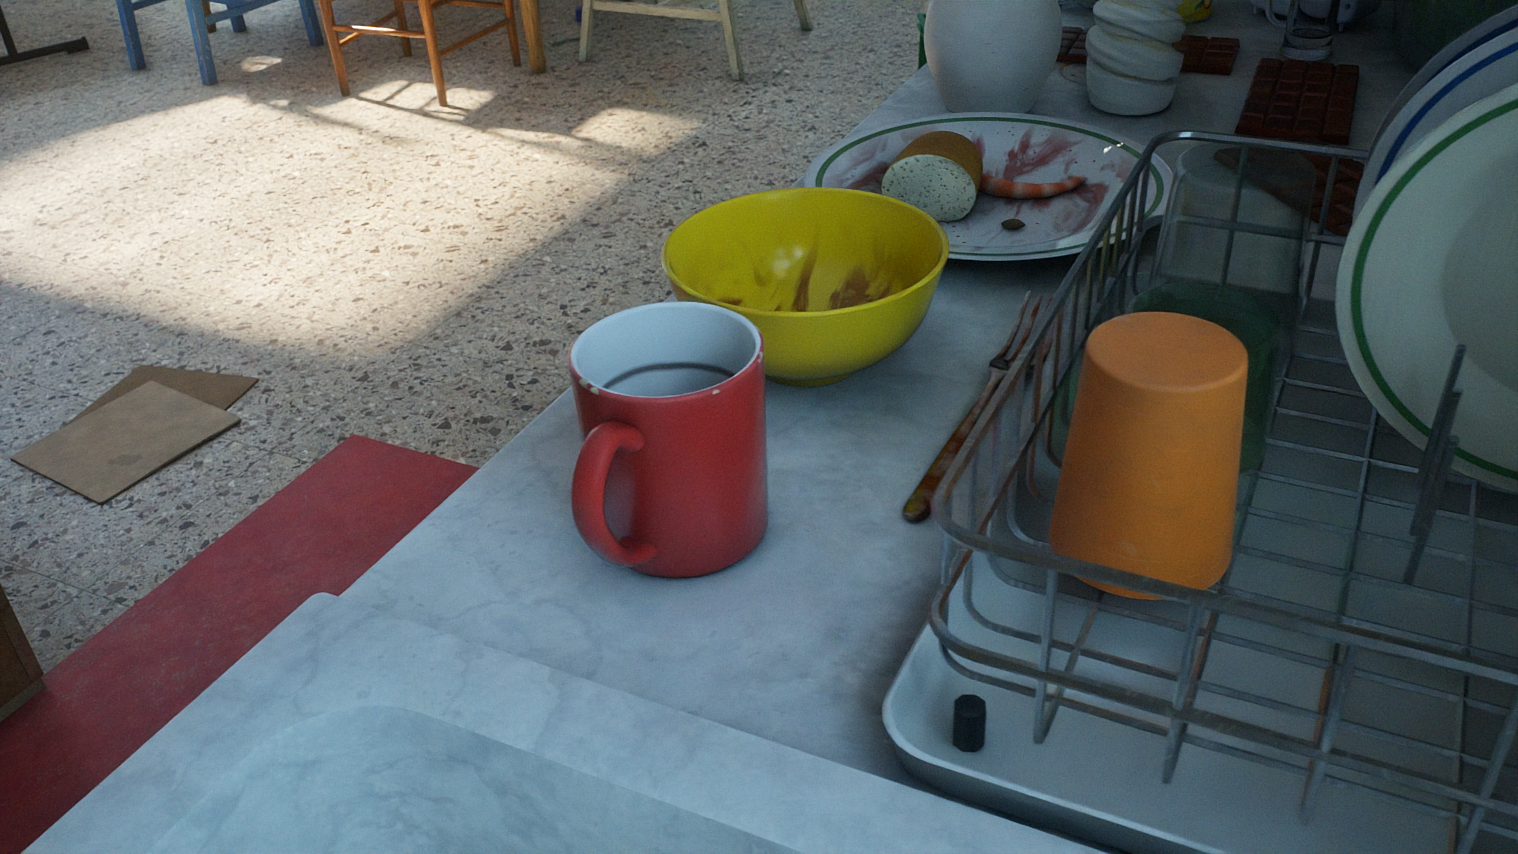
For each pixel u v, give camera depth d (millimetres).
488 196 3182
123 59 4253
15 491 2231
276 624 1914
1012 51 949
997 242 813
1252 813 446
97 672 1847
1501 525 534
